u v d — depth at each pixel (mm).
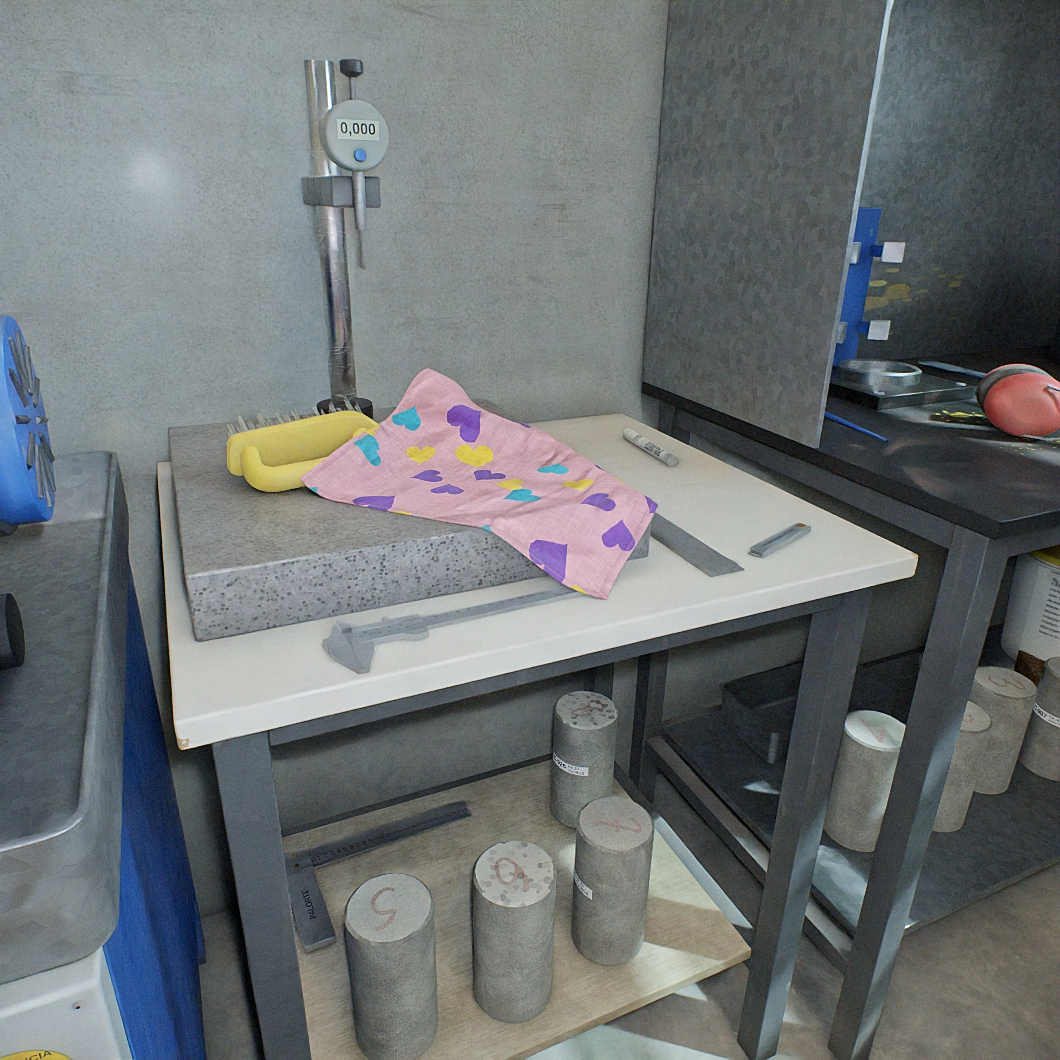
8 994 416
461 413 871
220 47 903
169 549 785
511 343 1183
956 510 799
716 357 1112
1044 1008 1205
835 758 926
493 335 1166
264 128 950
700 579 745
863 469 901
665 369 1230
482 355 1170
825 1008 1199
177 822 1120
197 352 1008
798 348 965
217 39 899
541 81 1064
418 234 1069
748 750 1462
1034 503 805
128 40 867
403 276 1081
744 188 1011
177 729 537
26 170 870
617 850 975
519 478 814
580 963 1053
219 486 781
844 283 893
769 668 1701
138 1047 512
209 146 933
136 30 866
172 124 911
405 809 1308
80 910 422
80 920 424
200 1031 960
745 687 1545
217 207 959
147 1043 551
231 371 1033
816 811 949
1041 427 994
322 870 1188
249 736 595
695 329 1146
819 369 939
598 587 718
